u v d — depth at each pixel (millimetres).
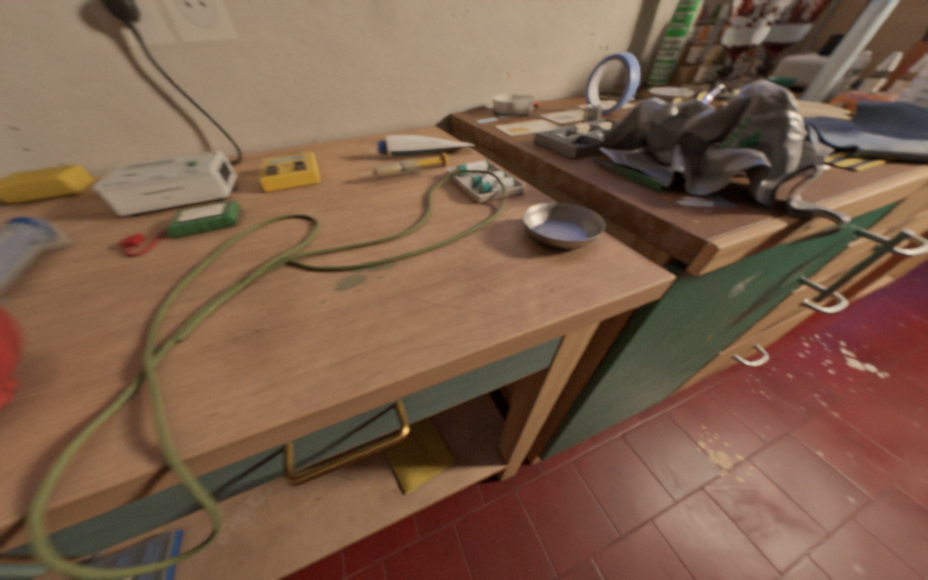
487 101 656
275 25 457
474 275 254
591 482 813
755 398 969
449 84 604
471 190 359
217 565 583
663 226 274
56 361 204
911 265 1213
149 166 374
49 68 404
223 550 599
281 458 251
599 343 413
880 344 1102
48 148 452
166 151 507
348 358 195
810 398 961
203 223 322
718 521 739
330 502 653
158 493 215
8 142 433
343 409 181
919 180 323
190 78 460
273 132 546
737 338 639
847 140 381
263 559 587
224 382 186
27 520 139
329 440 262
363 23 494
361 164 476
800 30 561
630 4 634
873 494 767
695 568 679
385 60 538
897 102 389
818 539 707
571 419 549
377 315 224
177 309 238
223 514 645
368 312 226
